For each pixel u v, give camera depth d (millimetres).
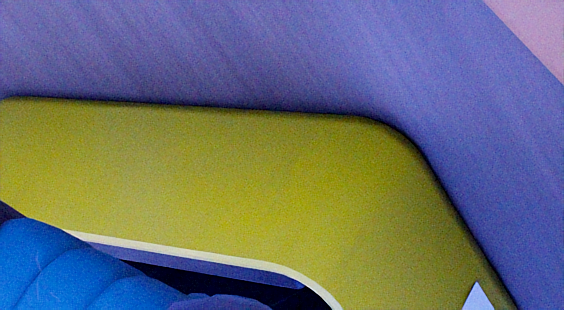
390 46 291
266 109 336
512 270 340
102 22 342
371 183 302
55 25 355
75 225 336
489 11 265
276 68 319
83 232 333
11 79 393
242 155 323
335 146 309
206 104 349
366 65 301
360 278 298
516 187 310
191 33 325
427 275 317
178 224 317
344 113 321
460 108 296
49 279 137
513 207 317
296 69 316
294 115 325
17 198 357
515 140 295
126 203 332
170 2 319
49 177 356
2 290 138
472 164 311
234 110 338
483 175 312
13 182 363
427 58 287
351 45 297
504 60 275
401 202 307
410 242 311
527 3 203
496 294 339
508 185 311
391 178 305
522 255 332
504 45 271
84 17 344
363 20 288
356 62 302
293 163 312
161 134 344
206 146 332
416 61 290
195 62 335
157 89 355
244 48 319
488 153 304
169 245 314
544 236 320
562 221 311
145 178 335
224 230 308
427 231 315
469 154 308
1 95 405
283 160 314
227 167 322
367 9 284
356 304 298
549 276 334
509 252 334
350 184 301
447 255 322
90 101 373
